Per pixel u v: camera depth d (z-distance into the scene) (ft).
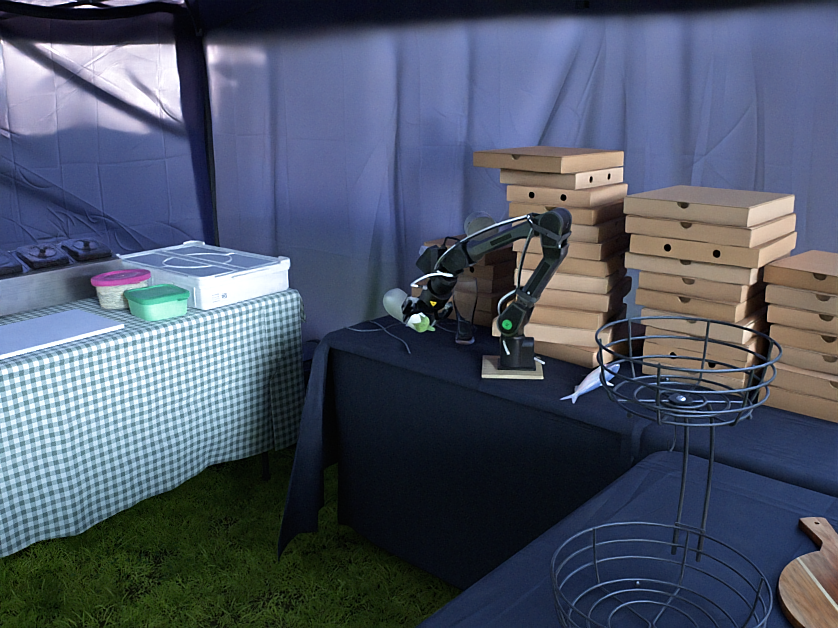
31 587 7.908
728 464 5.313
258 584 7.964
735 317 6.219
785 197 6.662
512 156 7.629
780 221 6.509
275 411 9.721
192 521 9.143
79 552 8.403
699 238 6.332
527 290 6.650
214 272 9.182
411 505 7.584
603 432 5.965
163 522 9.188
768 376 6.093
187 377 8.675
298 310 9.789
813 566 3.944
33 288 8.875
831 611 3.596
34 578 8.044
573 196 7.237
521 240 7.444
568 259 7.204
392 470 7.675
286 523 8.056
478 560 7.106
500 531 6.860
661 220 6.517
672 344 6.579
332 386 8.424
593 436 6.029
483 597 3.833
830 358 5.888
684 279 6.521
